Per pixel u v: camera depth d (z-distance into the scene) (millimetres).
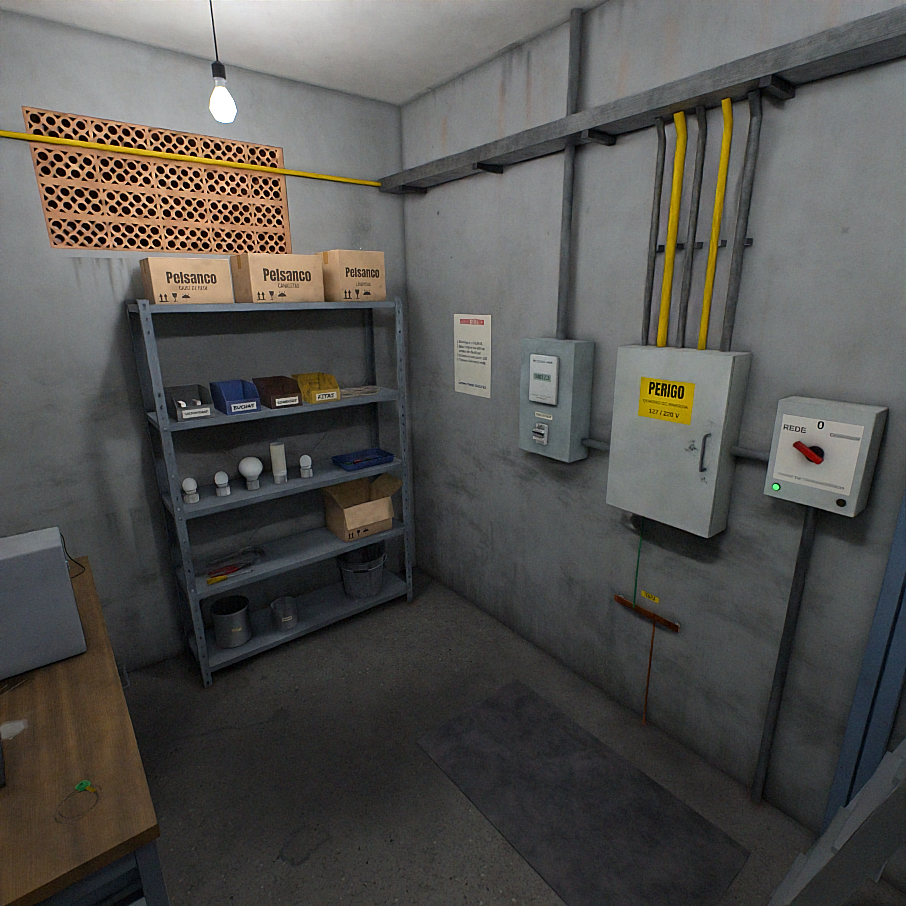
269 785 2041
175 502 2283
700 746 2141
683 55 1712
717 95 1548
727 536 1891
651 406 1887
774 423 1700
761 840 1821
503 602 2988
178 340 2475
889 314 1424
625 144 1922
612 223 2021
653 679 2264
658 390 1854
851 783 1693
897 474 1474
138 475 2494
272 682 2586
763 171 1595
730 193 1677
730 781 2042
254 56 2281
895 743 1598
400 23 2015
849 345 1506
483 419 2832
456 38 2137
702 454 1731
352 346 3032
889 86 1342
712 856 1765
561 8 1919
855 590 1607
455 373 2945
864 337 1476
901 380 1430
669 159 1808
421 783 2044
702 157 1681
